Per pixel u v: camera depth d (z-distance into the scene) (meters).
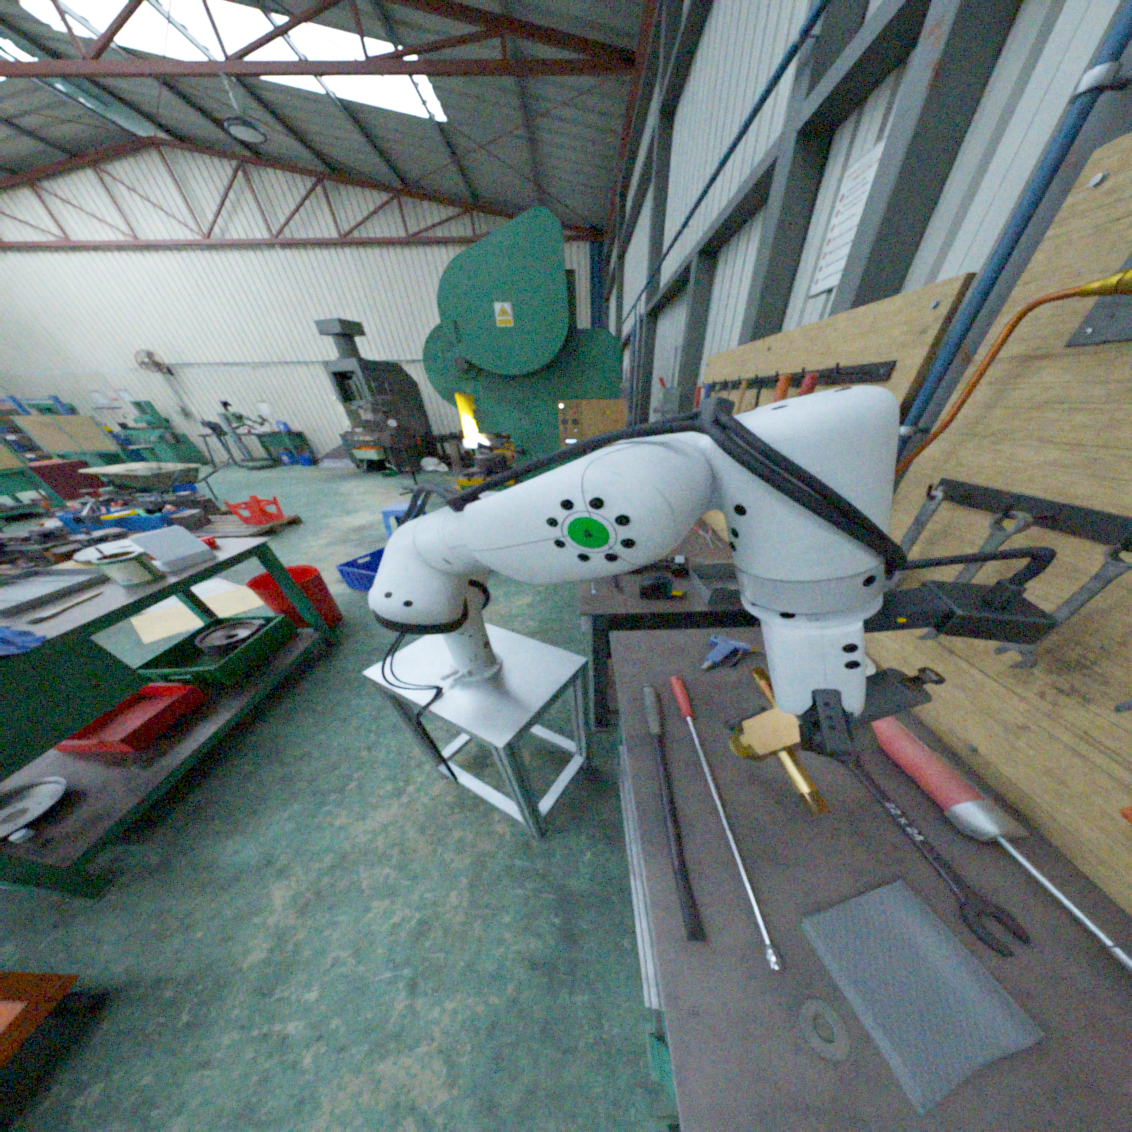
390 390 6.324
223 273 6.300
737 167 1.486
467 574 0.353
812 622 0.198
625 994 0.814
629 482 0.144
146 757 1.225
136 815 1.083
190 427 7.938
